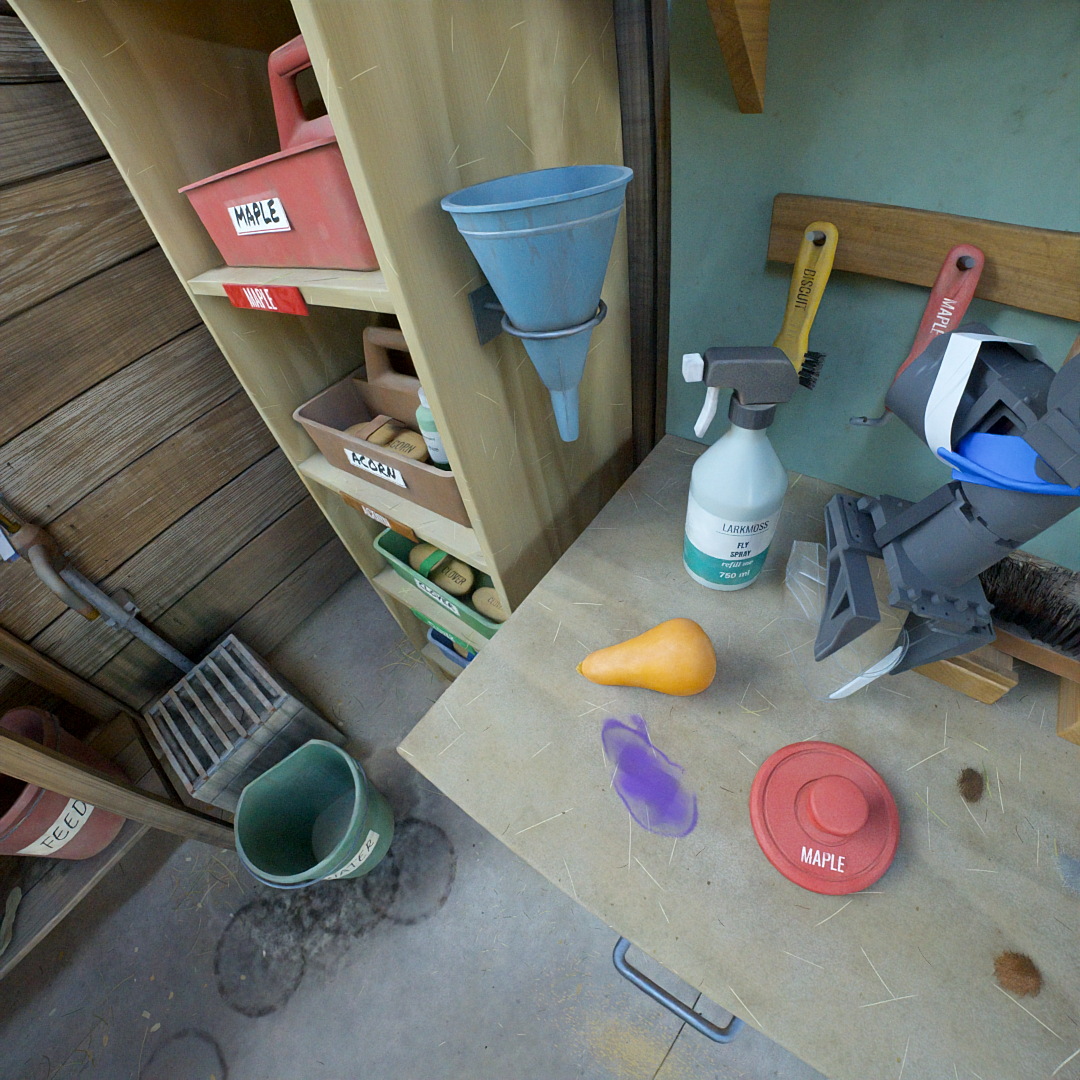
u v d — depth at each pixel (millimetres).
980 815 302
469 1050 828
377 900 1052
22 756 665
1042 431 183
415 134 275
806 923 284
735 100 347
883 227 337
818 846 299
